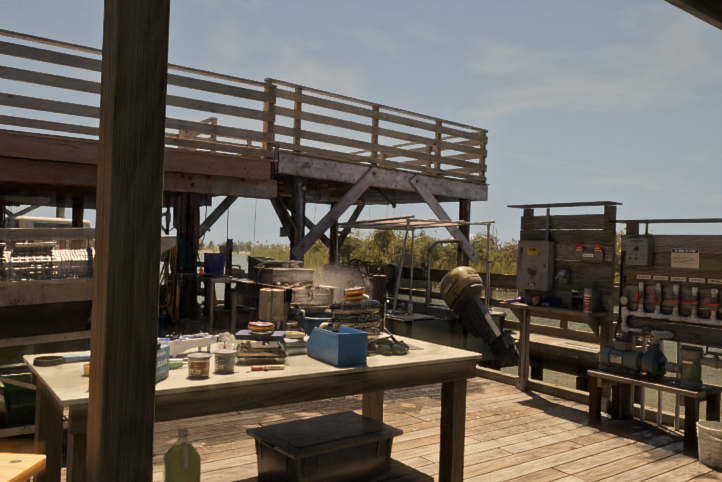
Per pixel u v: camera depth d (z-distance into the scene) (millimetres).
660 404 4866
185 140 7690
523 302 5843
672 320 4744
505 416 4994
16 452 3770
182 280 7534
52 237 4016
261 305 6005
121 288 981
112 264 973
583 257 5439
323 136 9580
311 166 9449
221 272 7950
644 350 4985
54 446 2396
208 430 4346
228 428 4421
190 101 7721
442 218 11031
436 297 12329
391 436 2811
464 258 11559
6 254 4012
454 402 2821
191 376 2150
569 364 8273
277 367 2332
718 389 4394
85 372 2124
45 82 6748
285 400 2251
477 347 8642
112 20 986
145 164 1001
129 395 991
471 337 8568
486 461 3919
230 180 8328
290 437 2686
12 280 3896
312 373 2311
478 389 5937
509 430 4605
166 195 10098
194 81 7747
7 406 4229
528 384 6017
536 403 5464
